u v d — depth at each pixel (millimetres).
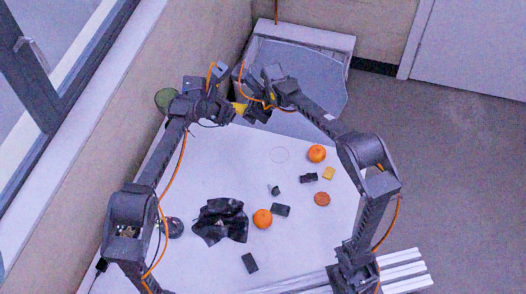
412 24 2517
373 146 1012
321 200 1614
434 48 2615
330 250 1529
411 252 1488
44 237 1301
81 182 1417
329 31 2718
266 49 1973
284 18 2754
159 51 1717
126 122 1602
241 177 1677
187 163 1713
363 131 2667
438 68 2720
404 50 2671
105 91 1470
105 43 1539
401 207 2417
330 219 1585
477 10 2353
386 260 1481
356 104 2768
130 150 1681
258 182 1665
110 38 1558
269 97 1395
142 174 1050
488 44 2493
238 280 1485
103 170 1528
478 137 2628
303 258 1517
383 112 2733
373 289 1398
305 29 2731
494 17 2357
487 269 2240
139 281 1051
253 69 2071
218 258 1524
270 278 1486
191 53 2021
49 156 1349
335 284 1419
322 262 1509
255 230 1571
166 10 1693
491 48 2507
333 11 2612
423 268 1459
